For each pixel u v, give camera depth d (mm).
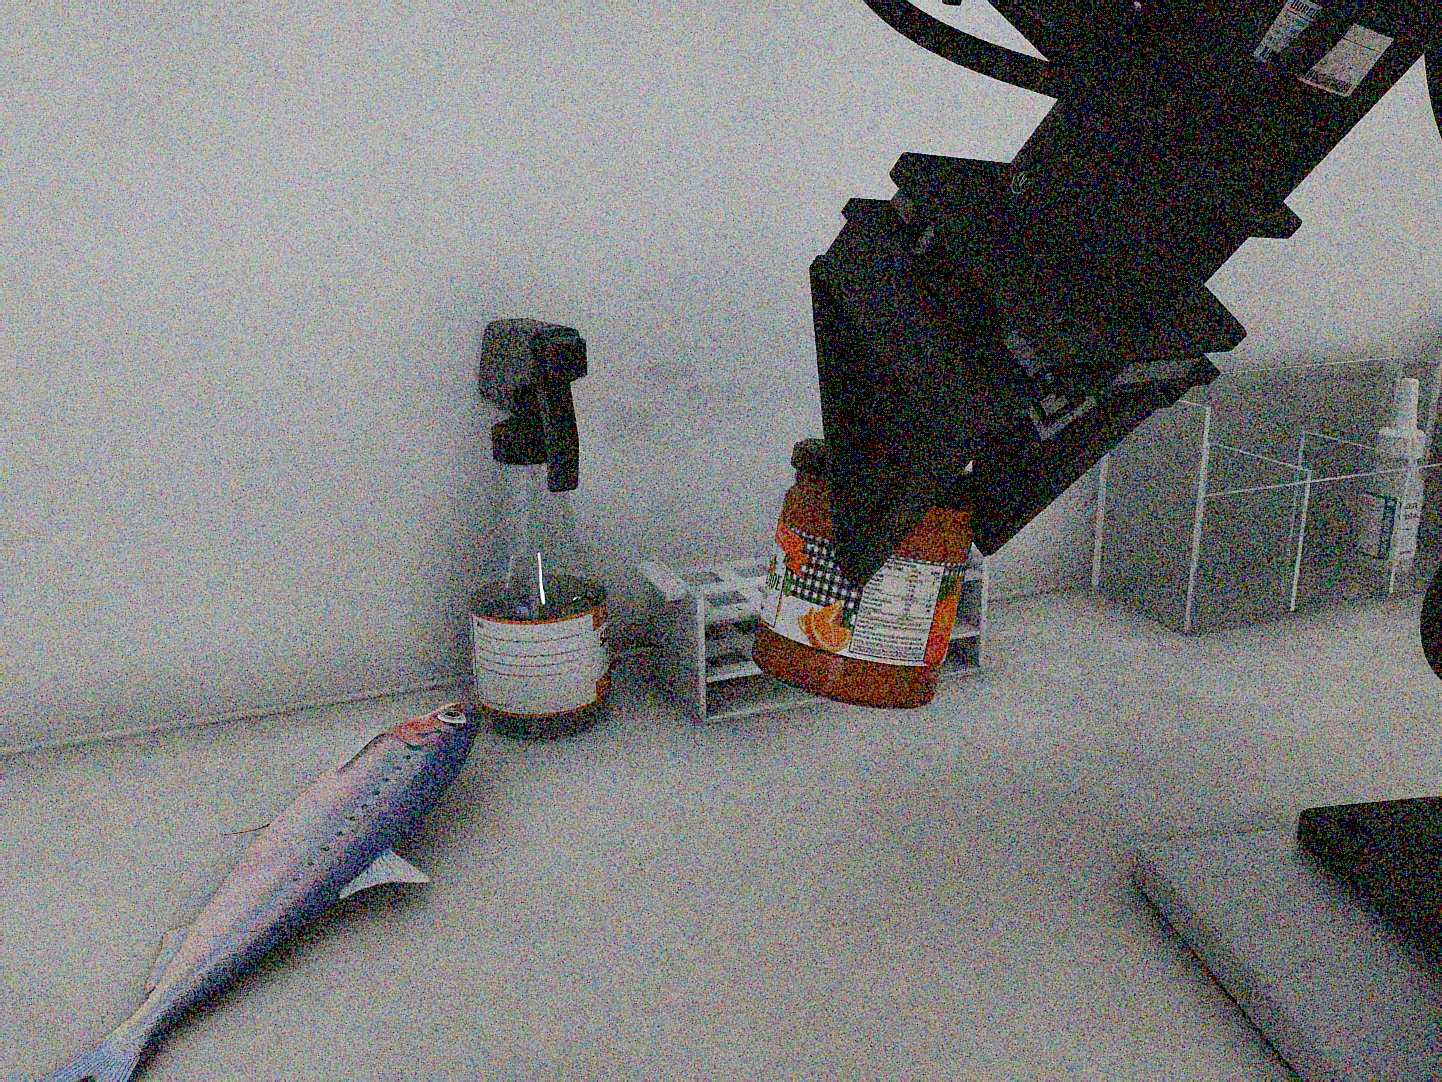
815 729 614
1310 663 684
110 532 592
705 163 647
